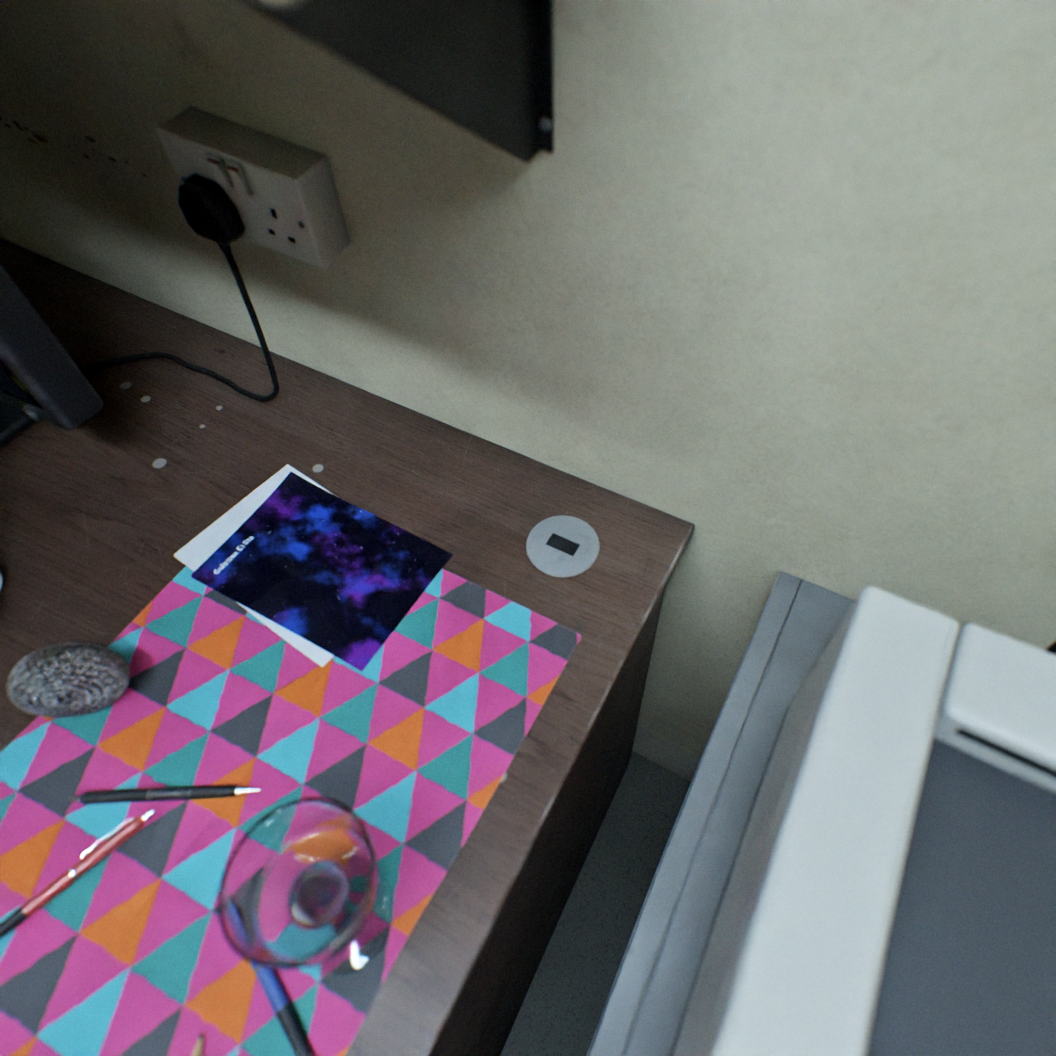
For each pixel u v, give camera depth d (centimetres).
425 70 43.2
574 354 72.2
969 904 45.1
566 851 98.2
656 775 139.0
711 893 63.4
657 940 61.6
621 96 52.5
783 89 47.6
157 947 60.5
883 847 43.5
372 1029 57.2
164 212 87.8
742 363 63.5
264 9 33.2
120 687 69.1
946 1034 41.9
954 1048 41.6
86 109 81.4
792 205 52.2
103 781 67.5
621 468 81.4
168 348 98.1
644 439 76.2
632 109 52.8
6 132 91.4
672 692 115.6
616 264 62.3
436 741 68.5
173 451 88.5
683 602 95.3
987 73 42.9
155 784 67.1
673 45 48.8
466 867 62.8
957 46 42.7
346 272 79.8
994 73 42.8
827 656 56.1
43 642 75.1
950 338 54.0
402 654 73.4
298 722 69.8
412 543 80.6
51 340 71.9
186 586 78.2
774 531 77.1
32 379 71.9
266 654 73.7
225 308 96.4
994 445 58.5
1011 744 47.2
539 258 65.8
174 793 65.5
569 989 121.5
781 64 46.8
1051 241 47.2
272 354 97.5
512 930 79.7
